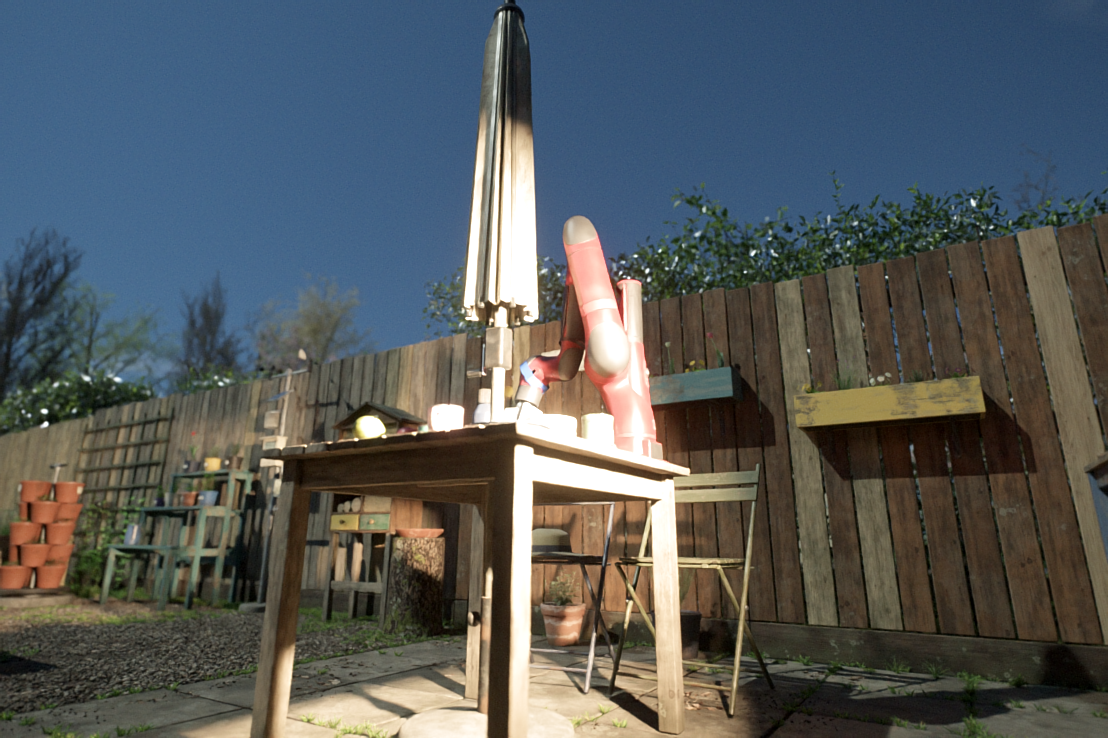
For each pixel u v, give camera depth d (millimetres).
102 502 6359
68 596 4846
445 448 1348
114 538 6101
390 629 3343
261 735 1413
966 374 2624
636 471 1721
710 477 2443
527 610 1181
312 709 1893
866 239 3979
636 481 1712
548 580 3487
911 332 2817
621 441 1858
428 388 4333
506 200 1888
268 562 4530
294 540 1540
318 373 5018
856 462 2809
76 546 6465
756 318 3214
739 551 2984
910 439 2735
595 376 1865
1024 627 2371
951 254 2805
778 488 2960
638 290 2018
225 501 4906
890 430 2769
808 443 2937
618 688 2197
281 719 1447
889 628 2597
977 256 2749
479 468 1286
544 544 2361
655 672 2477
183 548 4546
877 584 2656
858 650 2634
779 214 5449
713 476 2439
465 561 3816
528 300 1814
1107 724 1810
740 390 3126
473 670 2050
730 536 3023
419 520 3983
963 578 2506
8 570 4668
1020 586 2406
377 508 3902
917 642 2534
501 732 1100
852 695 2129
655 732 1704
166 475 5868
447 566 3880
